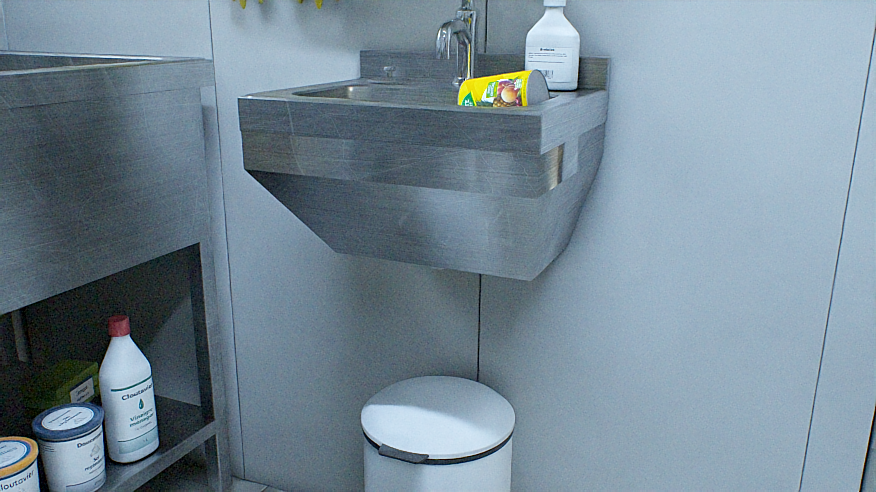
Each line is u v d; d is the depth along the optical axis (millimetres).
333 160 1010
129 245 1282
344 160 1004
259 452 1683
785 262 1142
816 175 1094
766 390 1203
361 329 1485
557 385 1347
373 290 1450
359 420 1547
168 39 1488
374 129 972
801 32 1055
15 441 1245
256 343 1603
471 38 1177
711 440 1261
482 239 1042
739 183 1139
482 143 918
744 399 1221
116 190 1242
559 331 1319
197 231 1428
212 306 1518
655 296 1235
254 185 1498
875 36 1022
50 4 1585
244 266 1561
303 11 1354
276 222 1500
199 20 1448
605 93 1158
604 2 1148
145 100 1274
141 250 1308
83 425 1295
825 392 1168
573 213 1188
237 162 1499
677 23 1115
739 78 1101
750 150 1121
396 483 1200
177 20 1468
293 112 1013
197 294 1500
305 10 1352
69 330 1830
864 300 1112
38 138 1102
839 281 1119
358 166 998
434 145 944
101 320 1775
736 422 1236
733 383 1221
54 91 1109
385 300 1445
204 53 1463
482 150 921
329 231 1168
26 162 1089
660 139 1167
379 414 1239
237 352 1631
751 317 1183
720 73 1110
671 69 1135
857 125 1057
